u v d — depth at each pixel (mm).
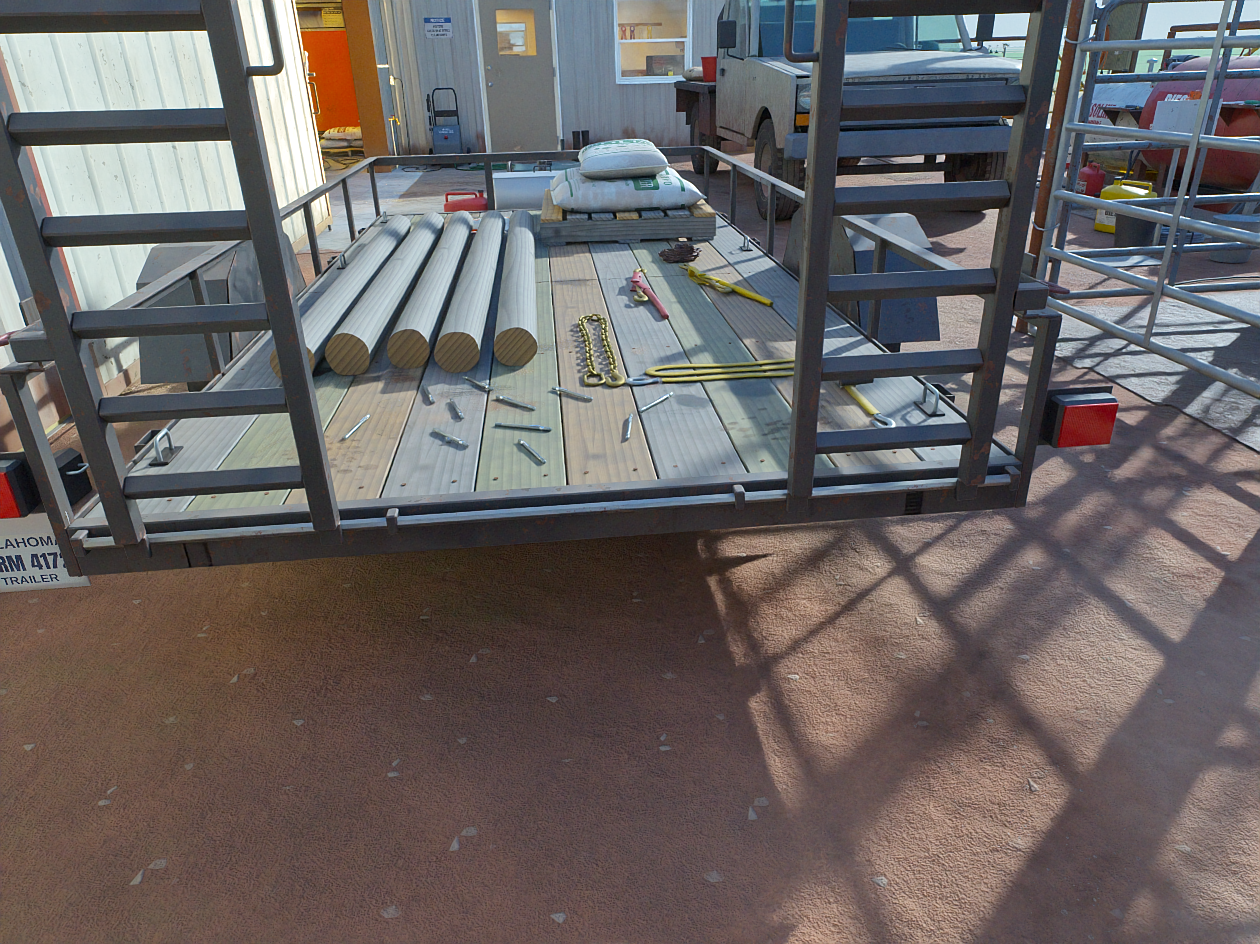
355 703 1861
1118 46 3381
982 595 2176
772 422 1990
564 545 2447
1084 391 1721
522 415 2065
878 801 1584
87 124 1256
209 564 1655
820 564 2325
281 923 1388
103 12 1197
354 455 1873
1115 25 8942
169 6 1207
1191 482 2713
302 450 1498
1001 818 1544
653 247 3873
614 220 3926
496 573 2321
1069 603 2136
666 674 1924
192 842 1537
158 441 1843
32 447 1523
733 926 1363
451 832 1542
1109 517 2522
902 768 1656
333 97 14753
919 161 10800
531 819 1564
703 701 1840
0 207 3082
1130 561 2304
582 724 1785
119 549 1622
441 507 1656
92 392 1423
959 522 2516
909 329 2713
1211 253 5471
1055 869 1446
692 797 1602
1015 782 1618
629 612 2143
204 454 1898
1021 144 1405
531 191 5131
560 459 1831
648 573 2304
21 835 1562
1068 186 3916
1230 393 3364
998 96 1376
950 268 1992
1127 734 1725
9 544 1611
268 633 2099
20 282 3175
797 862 1468
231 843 1533
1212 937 1332
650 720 1791
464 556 2405
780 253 6013
